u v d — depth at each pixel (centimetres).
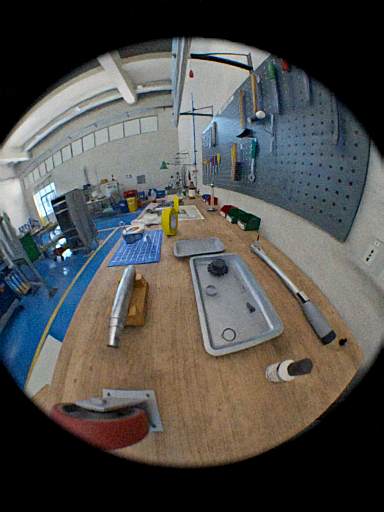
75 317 22.1
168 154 574.5
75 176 517.1
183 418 7.7
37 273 93.7
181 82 26.1
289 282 27.1
